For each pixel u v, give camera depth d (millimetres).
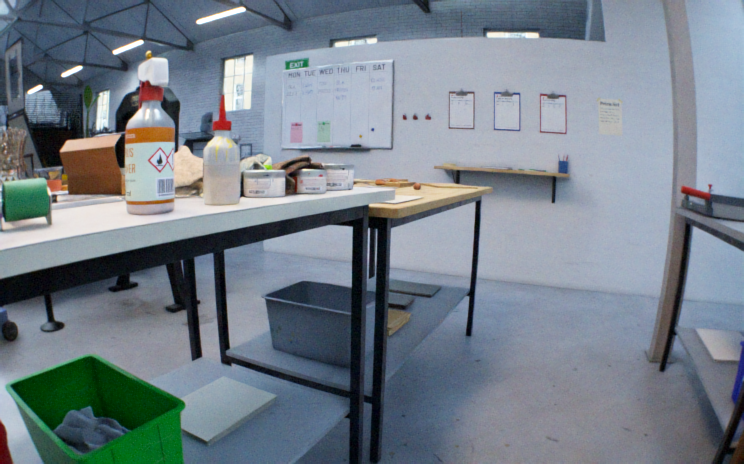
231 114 12392
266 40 11539
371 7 10054
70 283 432
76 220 497
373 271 2767
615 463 1240
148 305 2880
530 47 3371
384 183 2125
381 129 4072
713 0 2469
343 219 1018
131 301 2933
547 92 3378
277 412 1168
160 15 11472
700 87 2730
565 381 1916
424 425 1623
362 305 1151
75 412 776
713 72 2638
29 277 380
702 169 2844
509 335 2541
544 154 3475
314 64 4292
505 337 2512
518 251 3690
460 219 3882
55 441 583
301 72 4356
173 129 567
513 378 1991
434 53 3753
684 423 1378
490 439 1502
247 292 3322
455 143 3803
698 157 2847
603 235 3338
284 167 897
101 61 14386
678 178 1853
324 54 4227
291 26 11132
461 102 3718
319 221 926
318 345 1542
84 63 12662
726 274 2828
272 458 955
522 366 2116
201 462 905
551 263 3573
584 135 3296
